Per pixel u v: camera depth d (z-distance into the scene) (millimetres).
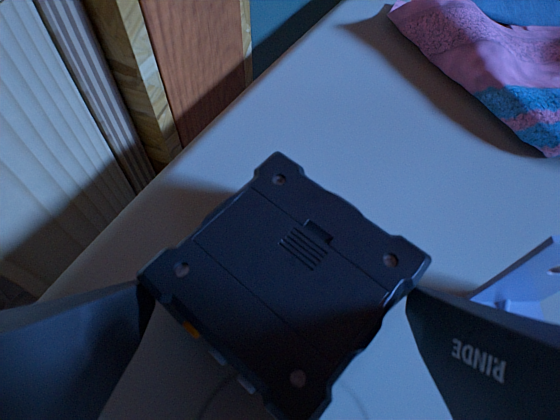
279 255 97
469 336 75
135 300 95
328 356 83
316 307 89
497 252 132
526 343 59
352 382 109
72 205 193
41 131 155
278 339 85
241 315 88
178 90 190
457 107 175
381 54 197
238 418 103
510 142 163
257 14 226
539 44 184
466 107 175
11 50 126
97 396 78
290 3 254
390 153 158
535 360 56
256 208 105
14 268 176
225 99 235
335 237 100
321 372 81
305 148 159
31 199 167
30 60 134
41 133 155
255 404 105
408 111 172
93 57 158
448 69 178
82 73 157
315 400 78
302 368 82
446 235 136
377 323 88
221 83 222
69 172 181
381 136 163
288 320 88
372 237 100
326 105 174
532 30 203
